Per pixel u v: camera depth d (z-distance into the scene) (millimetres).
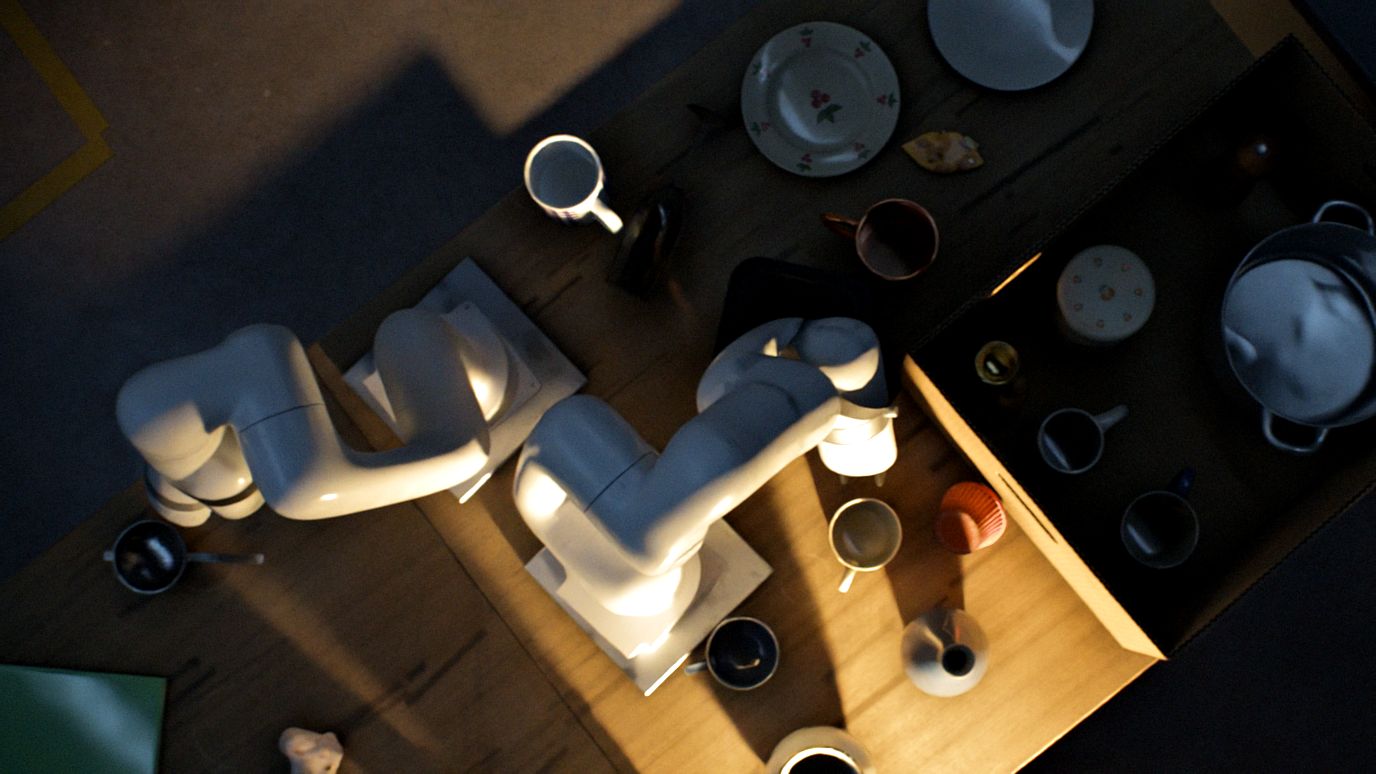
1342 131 1797
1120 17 1996
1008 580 1945
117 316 2894
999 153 1985
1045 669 1937
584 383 1956
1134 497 1945
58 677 1939
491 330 1883
